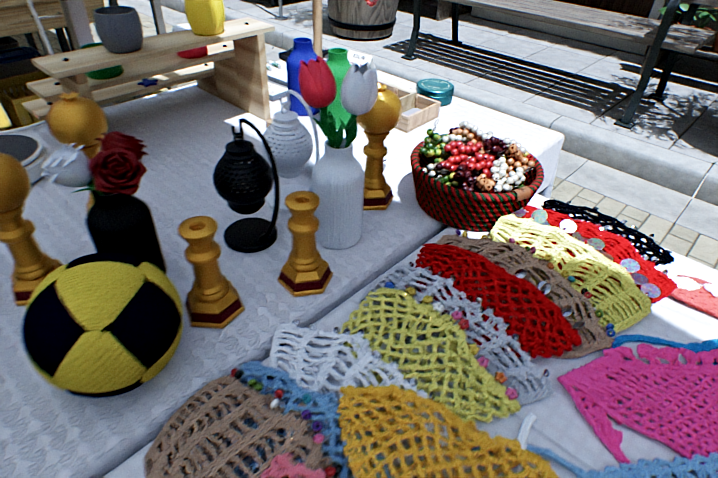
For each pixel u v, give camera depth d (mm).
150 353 432
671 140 2457
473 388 486
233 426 436
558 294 603
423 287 578
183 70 1046
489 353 521
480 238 667
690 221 2096
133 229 539
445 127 1003
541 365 527
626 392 490
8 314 558
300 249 574
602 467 438
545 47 3702
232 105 1057
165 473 420
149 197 760
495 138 702
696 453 446
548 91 2956
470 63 3324
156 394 482
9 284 597
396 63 3269
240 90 1012
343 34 3653
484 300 564
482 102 2819
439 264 615
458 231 680
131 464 426
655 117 2686
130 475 418
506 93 2902
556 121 2597
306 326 587
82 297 406
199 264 508
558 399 493
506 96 2864
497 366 511
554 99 2853
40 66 704
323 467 405
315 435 410
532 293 574
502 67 3298
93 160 486
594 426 462
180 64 900
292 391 457
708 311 591
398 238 698
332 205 627
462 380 491
